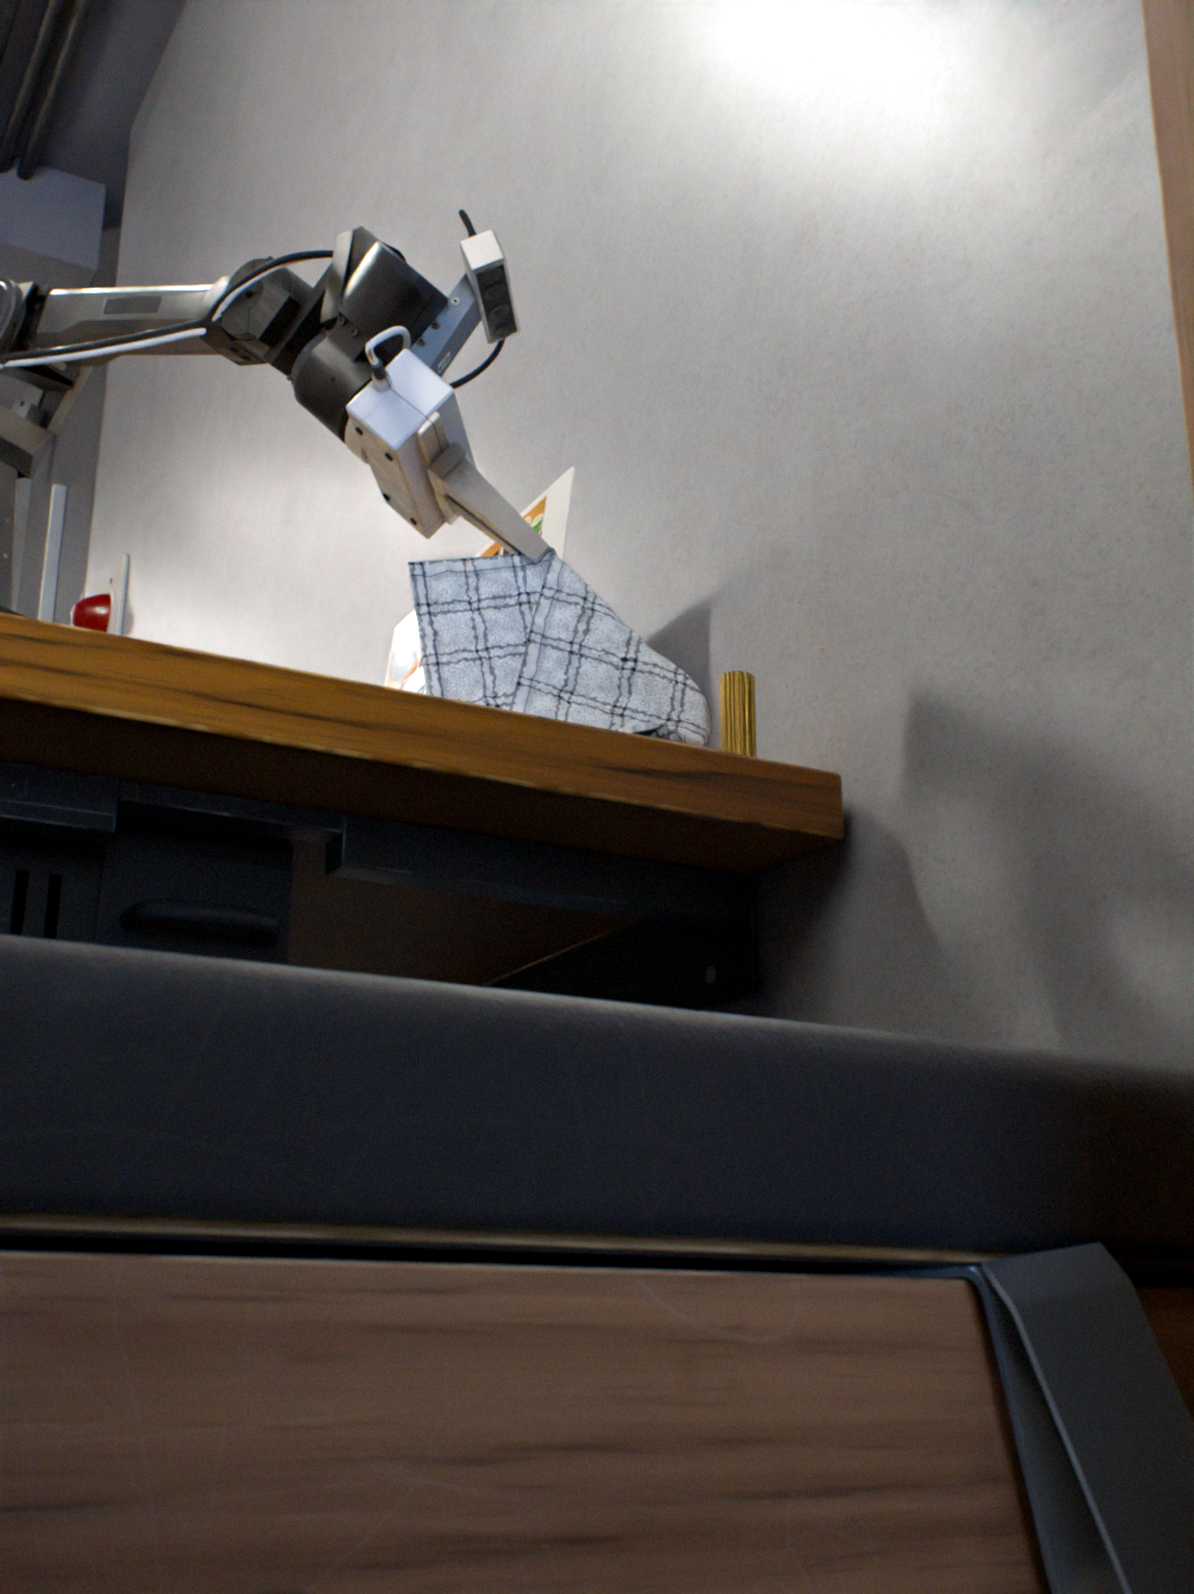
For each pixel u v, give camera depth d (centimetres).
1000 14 106.0
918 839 100.6
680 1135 28.4
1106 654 89.3
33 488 528.6
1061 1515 30.1
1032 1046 89.7
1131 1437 29.4
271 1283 25.4
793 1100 29.7
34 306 134.5
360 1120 25.8
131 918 96.4
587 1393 27.3
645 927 124.0
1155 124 30.2
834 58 122.5
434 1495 25.7
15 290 133.1
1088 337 94.4
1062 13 100.7
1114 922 86.0
